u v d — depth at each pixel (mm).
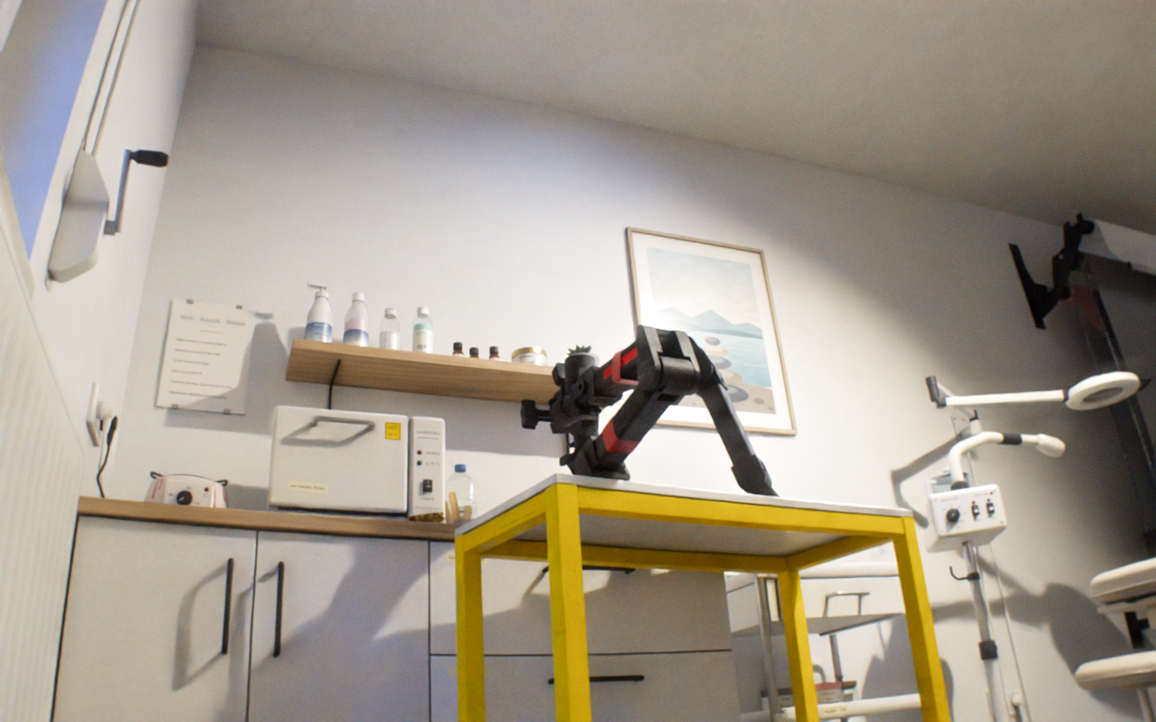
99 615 1394
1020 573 2764
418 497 1813
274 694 1434
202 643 1432
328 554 1579
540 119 2959
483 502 2269
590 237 2793
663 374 1366
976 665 2535
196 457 2072
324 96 2703
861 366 2937
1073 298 3290
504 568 1679
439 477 1847
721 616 1780
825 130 3153
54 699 1403
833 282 3077
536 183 2822
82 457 844
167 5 1898
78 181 1210
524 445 2383
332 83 2738
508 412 2413
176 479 1677
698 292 2825
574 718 1123
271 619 1491
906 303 3163
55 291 1207
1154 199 3602
